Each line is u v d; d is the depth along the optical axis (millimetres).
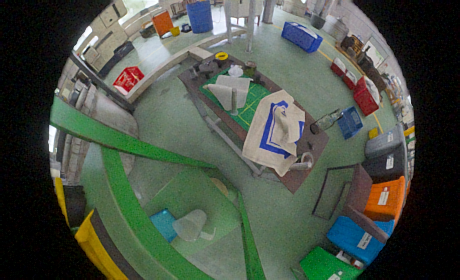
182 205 388
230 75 394
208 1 1017
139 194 931
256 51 1466
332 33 2372
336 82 1337
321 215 825
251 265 107
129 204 63
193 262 717
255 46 1518
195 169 427
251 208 908
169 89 1281
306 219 835
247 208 909
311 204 877
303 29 1259
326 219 774
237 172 999
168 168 1015
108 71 1891
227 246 798
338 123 1095
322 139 324
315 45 1356
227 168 1010
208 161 1029
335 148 1022
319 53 1609
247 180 978
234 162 1023
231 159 1030
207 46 1429
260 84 384
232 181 979
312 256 585
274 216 875
